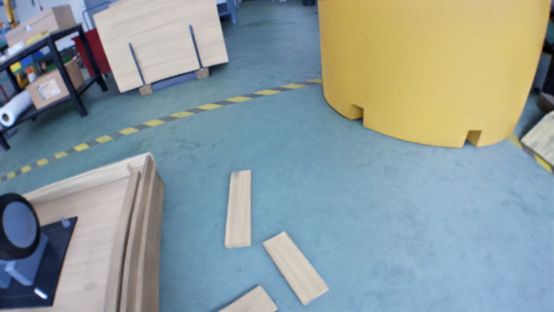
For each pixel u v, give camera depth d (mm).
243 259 543
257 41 2253
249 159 826
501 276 402
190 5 1325
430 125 725
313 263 517
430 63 611
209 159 854
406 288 439
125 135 1097
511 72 551
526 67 548
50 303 347
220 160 841
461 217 541
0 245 294
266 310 433
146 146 984
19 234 350
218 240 591
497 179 611
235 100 1206
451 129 705
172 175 810
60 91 1391
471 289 403
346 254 523
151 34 1349
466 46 537
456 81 607
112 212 550
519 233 465
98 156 984
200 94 1344
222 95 1284
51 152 1111
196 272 526
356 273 484
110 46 1300
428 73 631
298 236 576
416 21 562
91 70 1918
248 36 2531
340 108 968
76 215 552
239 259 544
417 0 526
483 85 589
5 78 1573
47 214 565
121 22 1246
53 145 1178
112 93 1715
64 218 547
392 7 579
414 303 412
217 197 706
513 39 486
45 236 473
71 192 624
